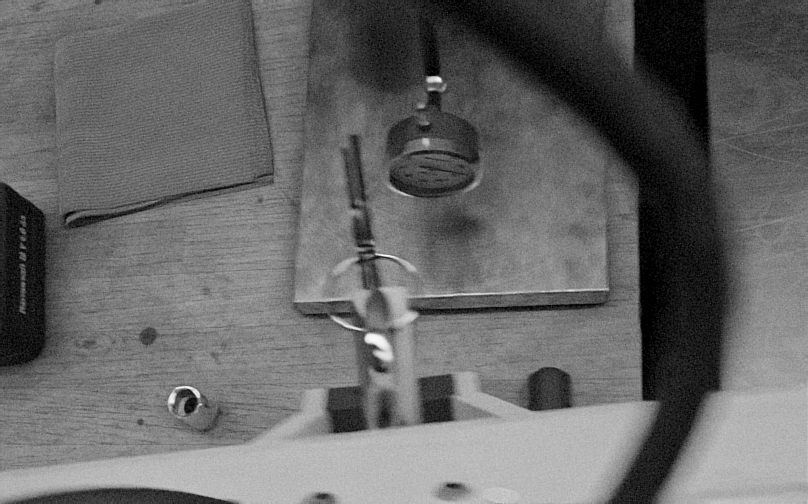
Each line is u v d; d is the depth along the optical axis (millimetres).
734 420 172
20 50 747
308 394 237
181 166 674
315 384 617
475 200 591
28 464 656
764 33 597
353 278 599
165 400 641
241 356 635
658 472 79
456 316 603
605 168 575
